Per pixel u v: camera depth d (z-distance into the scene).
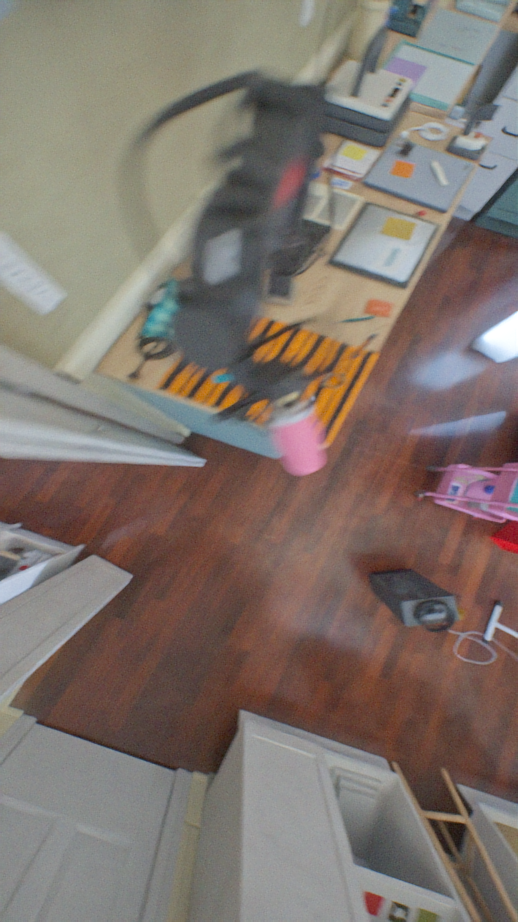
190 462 1.079
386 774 1.090
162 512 1.339
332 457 1.444
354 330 0.585
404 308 1.656
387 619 1.300
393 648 1.276
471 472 1.247
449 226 1.805
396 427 1.498
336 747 1.164
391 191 0.657
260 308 0.192
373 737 1.200
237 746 1.044
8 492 1.316
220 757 1.154
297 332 0.575
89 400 0.585
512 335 1.412
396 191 0.656
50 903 0.739
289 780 0.943
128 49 0.326
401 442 1.483
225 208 0.159
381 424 1.497
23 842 0.824
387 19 0.749
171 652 1.221
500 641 1.309
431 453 1.480
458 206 1.768
